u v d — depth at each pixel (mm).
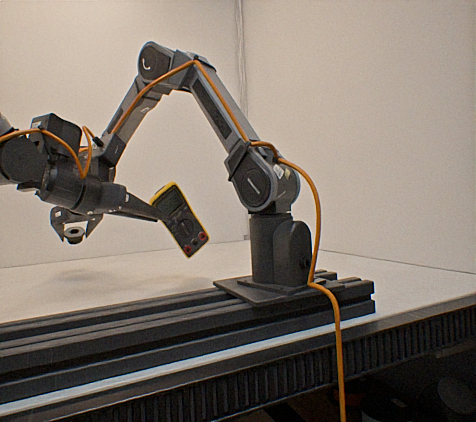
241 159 501
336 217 1044
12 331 408
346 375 443
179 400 361
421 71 782
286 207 513
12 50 1211
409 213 822
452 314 520
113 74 1335
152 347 399
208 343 416
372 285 515
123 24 1357
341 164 1018
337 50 1017
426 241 785
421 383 1588
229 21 1530
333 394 1663
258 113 1437
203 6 1487
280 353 414
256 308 442
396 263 842
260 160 486
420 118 788
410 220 820
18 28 1221
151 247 1361
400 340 475
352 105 972
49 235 1229
